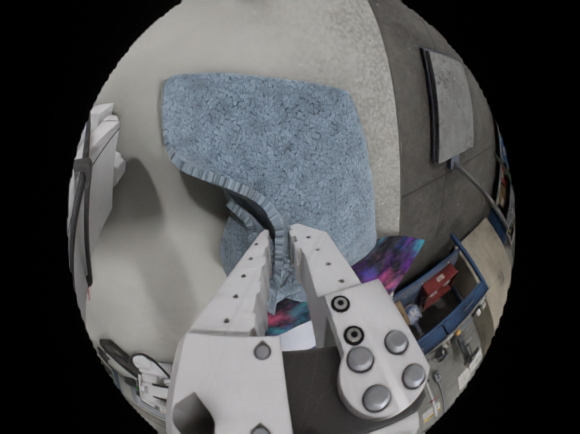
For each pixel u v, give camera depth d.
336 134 0.119
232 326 0.061
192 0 0.058
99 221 0.069
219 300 0.070
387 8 0.653
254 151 0.123
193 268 0.169
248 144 0.121
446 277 1.811
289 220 0.131
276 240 0.101
